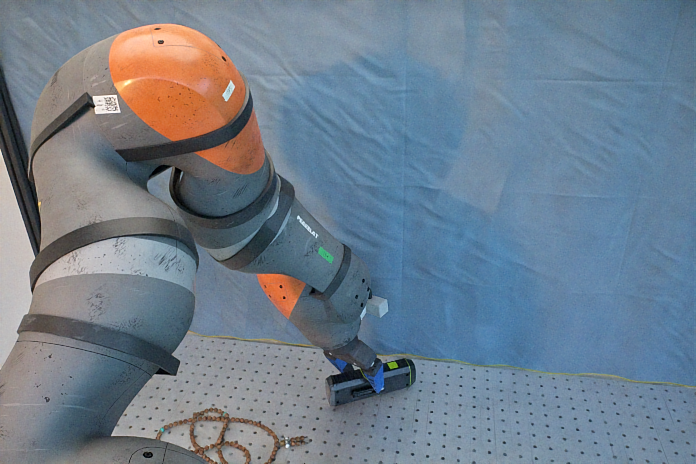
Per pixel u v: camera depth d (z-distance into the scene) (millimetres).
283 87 972
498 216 1000
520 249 1028
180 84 534
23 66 1047
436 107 938
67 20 993
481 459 951
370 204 1039
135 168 593
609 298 1041
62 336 442
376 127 970
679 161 903
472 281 1073
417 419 1033
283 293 839
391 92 940
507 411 1044
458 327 1130
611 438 983
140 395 1108
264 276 849
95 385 448
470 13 863
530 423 1017
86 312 449
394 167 999
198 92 543
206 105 552
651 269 995
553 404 1056
